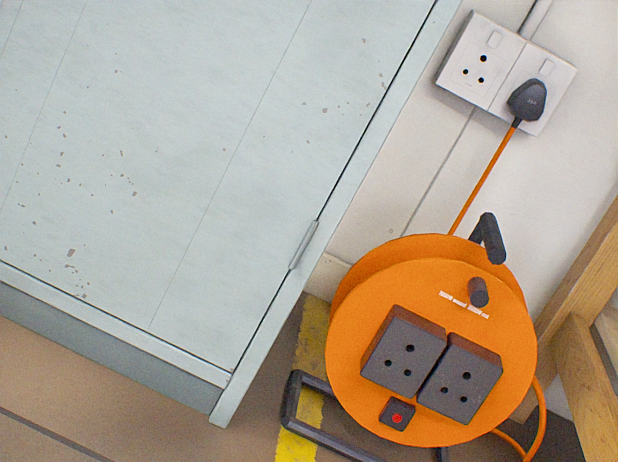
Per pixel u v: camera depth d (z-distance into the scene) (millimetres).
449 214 1513
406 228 1528
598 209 1492
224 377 1109
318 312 1526
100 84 1000
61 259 1073
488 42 1370
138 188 1037
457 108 1454
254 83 988
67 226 1058
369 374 1133
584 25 1396
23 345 1089
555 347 1434
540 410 1227
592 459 1155
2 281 1102
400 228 1527
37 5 976
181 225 1048
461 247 1194
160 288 1076
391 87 980
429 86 1446
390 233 1531
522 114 1376
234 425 1152
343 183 1018
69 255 1070
